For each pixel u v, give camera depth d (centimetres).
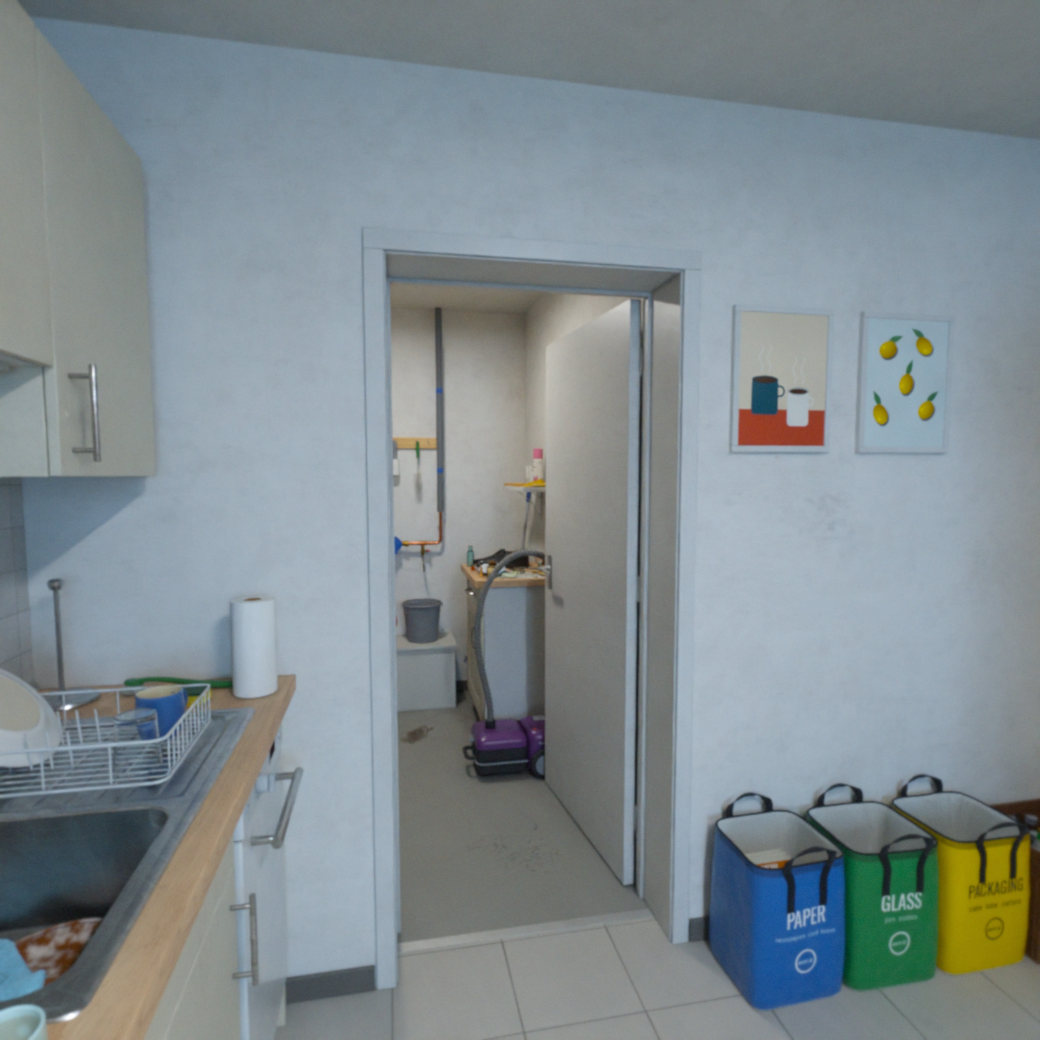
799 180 189.0
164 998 82.1
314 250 164.5
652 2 144.6
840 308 194.7
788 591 198.5
